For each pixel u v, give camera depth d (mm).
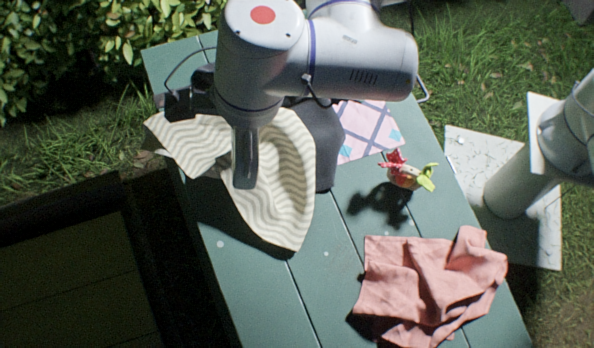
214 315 1501
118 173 1499
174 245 1564
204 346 1466
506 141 1796
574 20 2091
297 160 1034
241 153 818
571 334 1574
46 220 1523
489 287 1014
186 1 1425
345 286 993
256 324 952
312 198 1021
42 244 1488
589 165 1278
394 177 1058
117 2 1278
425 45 1850
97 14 1398
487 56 1909
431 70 1818
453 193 1085
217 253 992
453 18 1863
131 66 1772
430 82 1866
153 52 1138
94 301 1447
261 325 952
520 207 1592
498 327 990
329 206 1048
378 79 708
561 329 1578
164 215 1594
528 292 1615
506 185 1566
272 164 1046
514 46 1973
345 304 981
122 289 1468
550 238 1678
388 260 1017
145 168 1642
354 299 986
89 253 1495
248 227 1017
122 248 1511
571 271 1656
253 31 642
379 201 1062
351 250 1020
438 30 1962
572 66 1984
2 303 1410
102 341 1409
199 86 1110
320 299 980
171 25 1473
